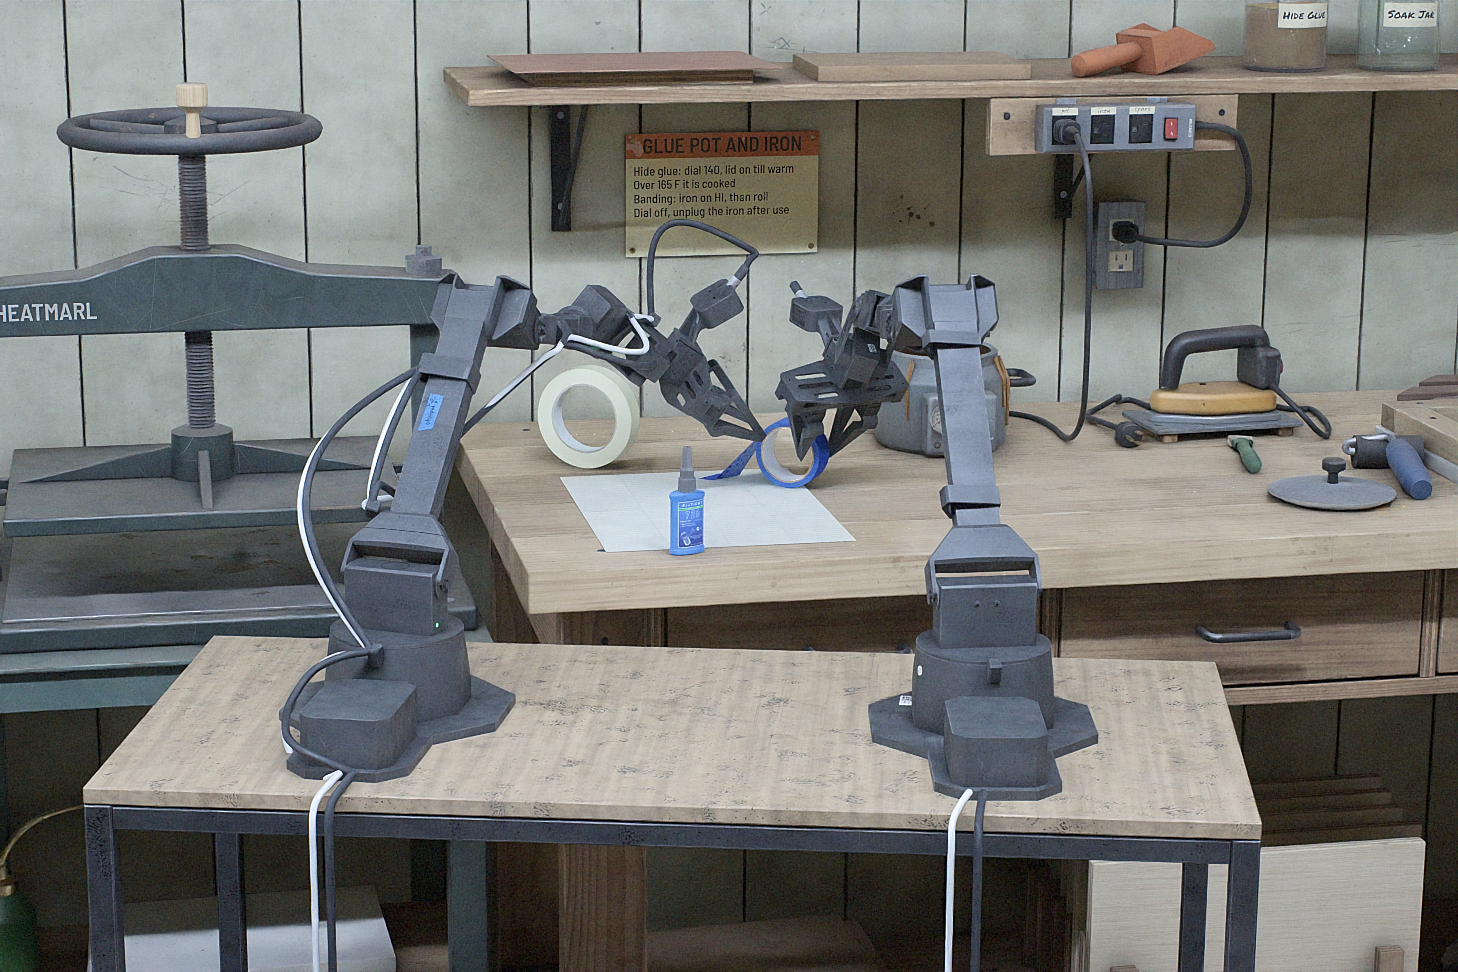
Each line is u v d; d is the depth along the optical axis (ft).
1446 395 12.291
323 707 8.544
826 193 12.071
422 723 8.878
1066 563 10.065
